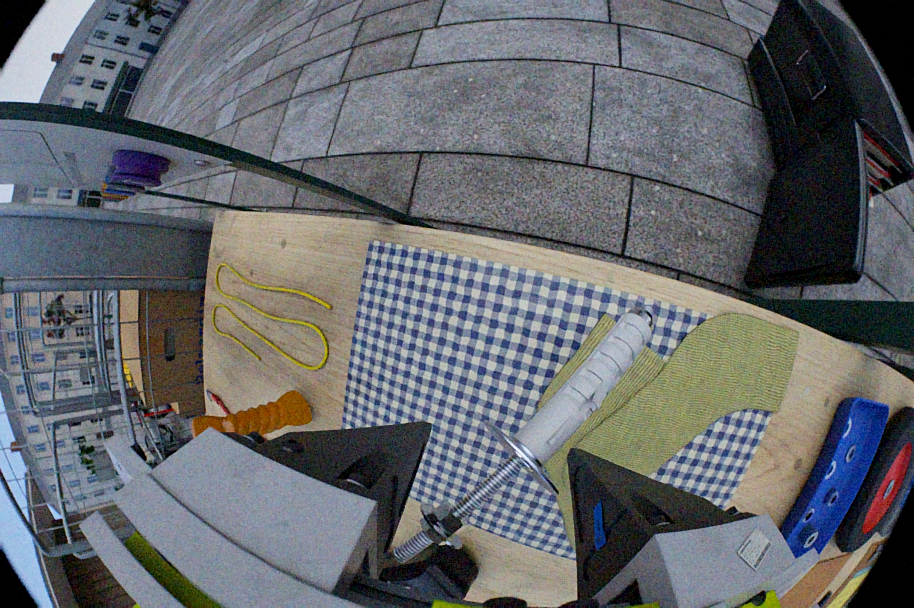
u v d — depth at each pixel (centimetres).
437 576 21.6
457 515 8.7
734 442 15.7
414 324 27.4
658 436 18.6
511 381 23.9
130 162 8.8
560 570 21.8
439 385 26.6
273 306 36.3
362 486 5.4
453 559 23.6
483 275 24.6
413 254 27.2
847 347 9.6
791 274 42.5
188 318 52.0
